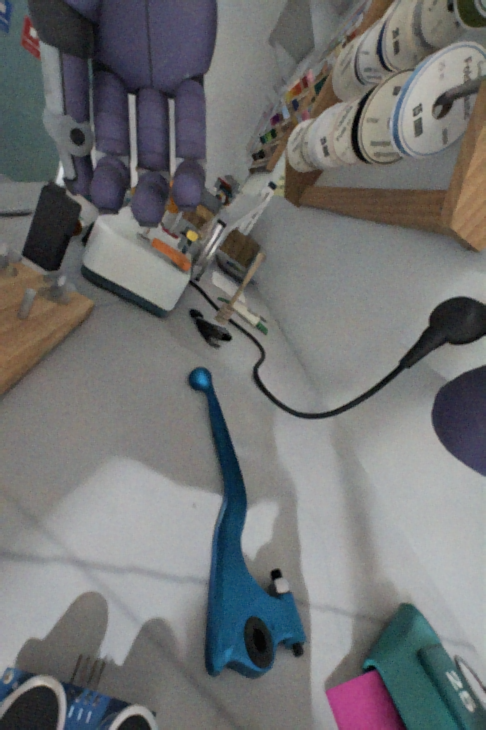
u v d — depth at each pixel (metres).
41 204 0.249
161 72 0.170
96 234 0.277
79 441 0.155
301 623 0.139
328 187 0.709
